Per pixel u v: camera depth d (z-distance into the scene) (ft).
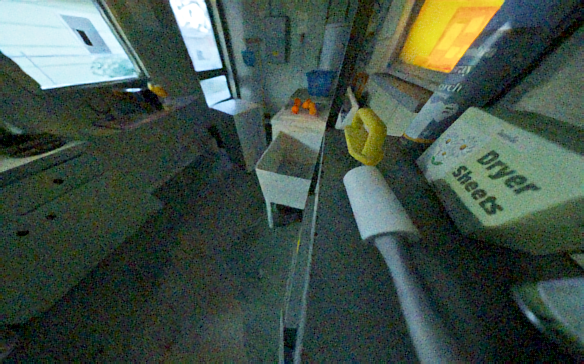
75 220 2.936
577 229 0.383
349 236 0.535
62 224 2.783
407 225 0.396
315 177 1.839
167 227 4.418
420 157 0.867
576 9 0.584
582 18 0.587
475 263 0.473
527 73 0.714
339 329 0.356
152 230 4.339
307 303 0.392
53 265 2.783
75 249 3.022
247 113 4.722
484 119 0.570
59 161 2.629
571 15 0.593
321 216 0.598
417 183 0.757
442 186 0.673
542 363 0.322
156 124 5.143
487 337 0.350
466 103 0.721
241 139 5.054
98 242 3.397
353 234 0.542
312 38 6.690
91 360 2.530
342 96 1.080
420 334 0.286
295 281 1.278
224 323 2.895
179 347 2.655
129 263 3.669
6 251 2.293
